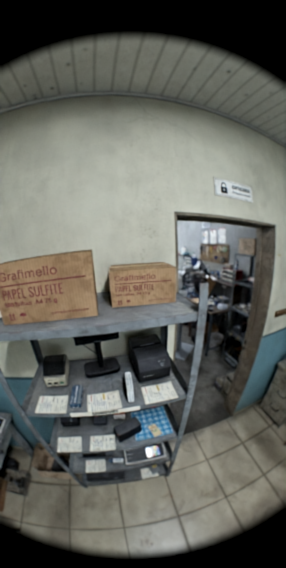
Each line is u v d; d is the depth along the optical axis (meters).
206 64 0.302
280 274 1.088
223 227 2.864
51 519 0.560
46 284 0.523
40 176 0.676
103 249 0.838
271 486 0.607
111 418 0.946
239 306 2.423
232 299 2.564
